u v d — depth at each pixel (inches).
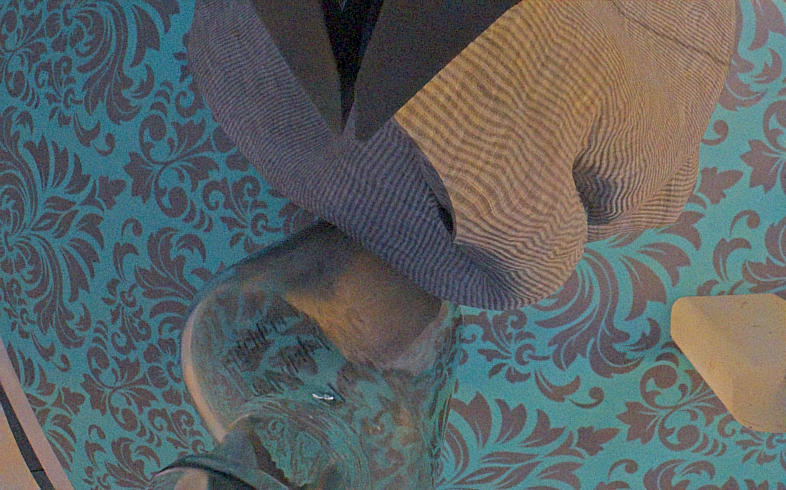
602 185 7.07
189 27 8.85
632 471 10.18
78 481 7.92
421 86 2.57
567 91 4.89
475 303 6.77
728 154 10.52
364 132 3.01
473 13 2.11
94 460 8.08
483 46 4.03
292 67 2.52
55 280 8.12
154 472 8.41
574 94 4.97
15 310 7.82
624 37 8.03
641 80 6.68
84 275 8.30
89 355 8.24
